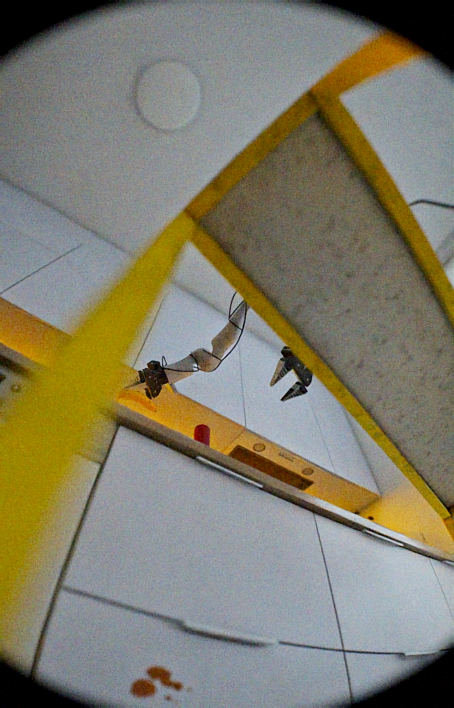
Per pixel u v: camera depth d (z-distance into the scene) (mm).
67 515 515
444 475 891
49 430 96
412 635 725
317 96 411
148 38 1608
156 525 598
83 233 2111
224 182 490
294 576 687
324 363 686
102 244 2157
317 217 542
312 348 676
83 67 1682
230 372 1857
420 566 993
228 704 413
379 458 1972
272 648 529
